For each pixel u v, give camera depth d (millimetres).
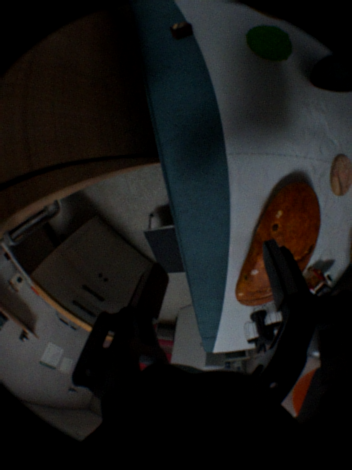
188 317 1469
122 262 1008
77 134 76
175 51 59
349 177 81
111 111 116
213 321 365
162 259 888
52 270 534
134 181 858
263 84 70
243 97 89
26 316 589
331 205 127
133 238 1125
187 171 150
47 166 55
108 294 751
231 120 109
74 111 63
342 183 94
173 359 1054
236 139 120
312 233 112
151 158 271
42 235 1118
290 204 116
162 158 148
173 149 137
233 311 314
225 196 159
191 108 108
